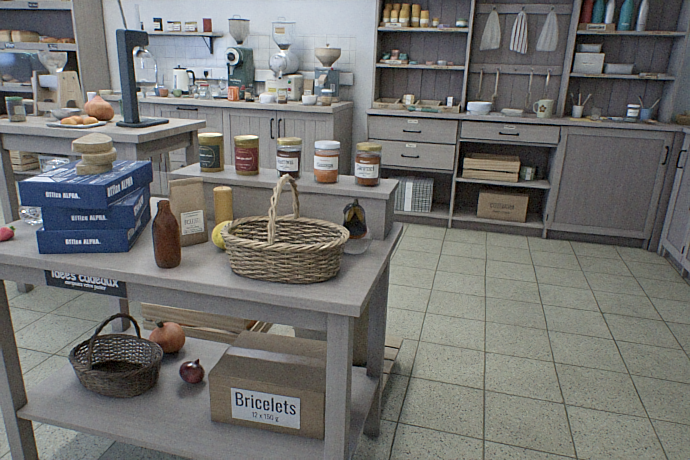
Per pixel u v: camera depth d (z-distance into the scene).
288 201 1.503
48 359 2.197
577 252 3.640
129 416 1.509
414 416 1.916
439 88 4.106
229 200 1.451
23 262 1.282
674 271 3.354
